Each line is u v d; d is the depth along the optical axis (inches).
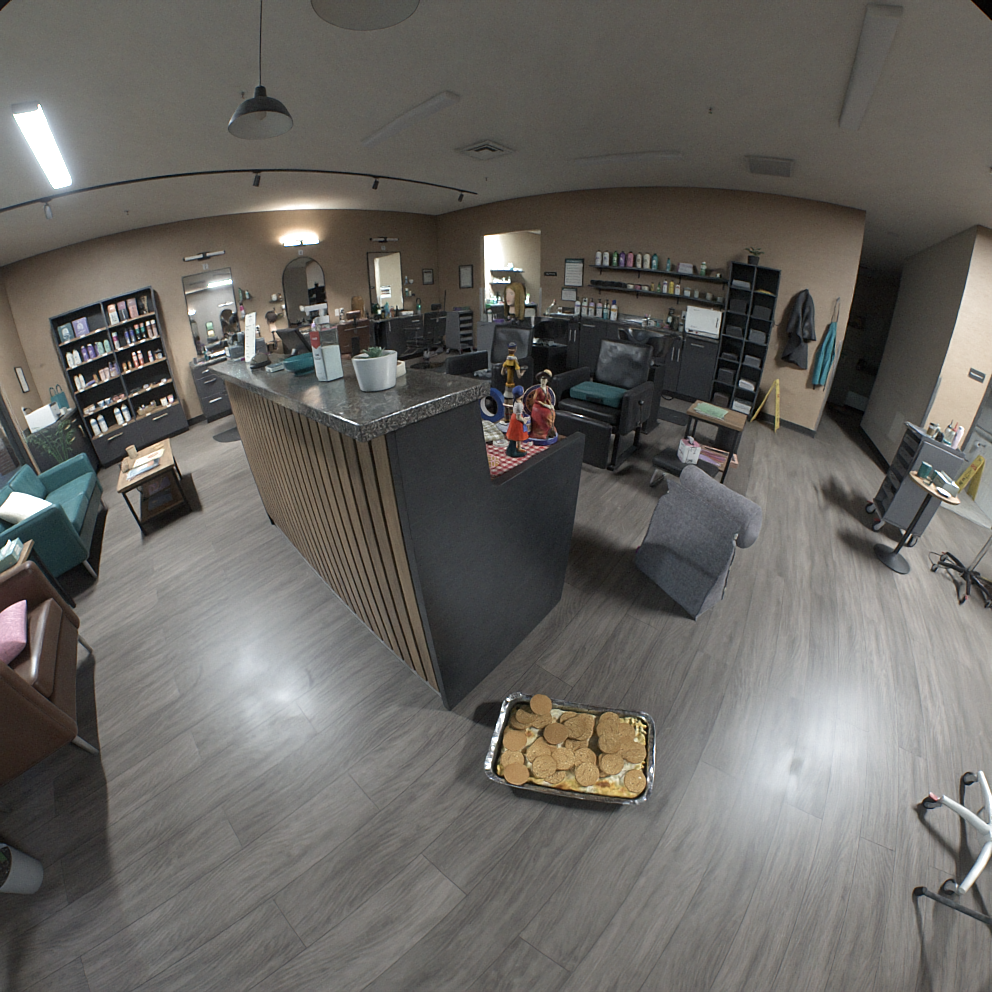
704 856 25.17
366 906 22.56
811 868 19.71
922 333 81.63
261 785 32.48
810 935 13.44
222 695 42.45
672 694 44.56
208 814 27.36
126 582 59.93
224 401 158.84
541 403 42.15
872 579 57.54
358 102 59.48
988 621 37.62
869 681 38.07
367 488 28.62
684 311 154.54
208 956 13.38
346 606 59.84
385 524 29.51
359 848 28.12
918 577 55.08
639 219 143.22
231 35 22.54
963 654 34.42
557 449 39.97
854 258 85.61
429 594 31.25
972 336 53.05
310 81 44.86
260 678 46.16
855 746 30.32
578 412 96.92
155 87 26.12
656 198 131.33
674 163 95.98
